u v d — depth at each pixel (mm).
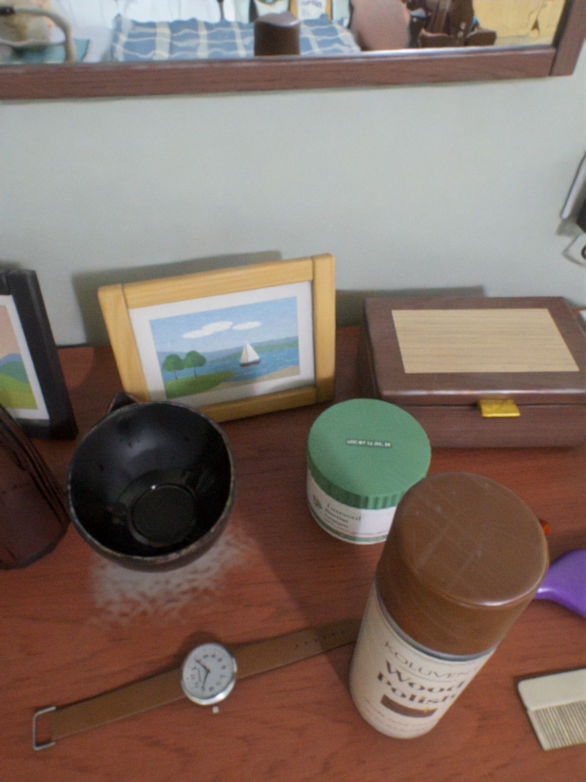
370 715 357
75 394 573
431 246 605
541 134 528
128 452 481
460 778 351
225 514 397
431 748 362
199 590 432
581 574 423
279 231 569
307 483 466
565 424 494
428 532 229
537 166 551
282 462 515
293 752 360
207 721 372
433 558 221
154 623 415
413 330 513
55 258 562
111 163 499
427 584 216
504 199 574
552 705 375
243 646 404
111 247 560
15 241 543
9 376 497
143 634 410
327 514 443
